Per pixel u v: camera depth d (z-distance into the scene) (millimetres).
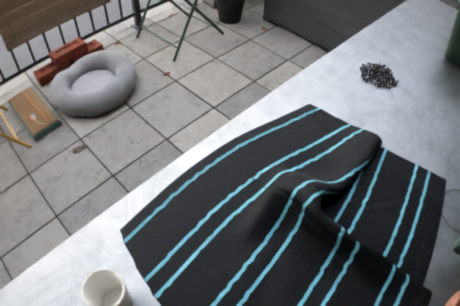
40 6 1520
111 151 1556
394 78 567
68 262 351
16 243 1237
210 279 347
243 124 489
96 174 1471
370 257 343
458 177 439
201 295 335
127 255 361
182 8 2418
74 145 1571
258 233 379
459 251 334
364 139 459
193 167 437
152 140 1604
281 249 370
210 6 2434
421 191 420
